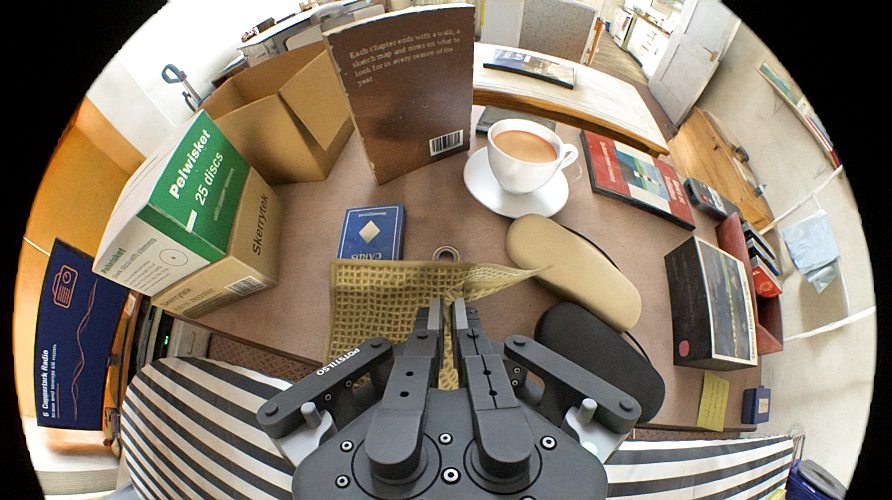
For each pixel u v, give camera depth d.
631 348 0.202
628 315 0.210
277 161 0.250
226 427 0.182
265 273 0.241
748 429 0.202
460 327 0.116
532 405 0.099
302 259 0.272
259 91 0.260
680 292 0.226
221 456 0.177
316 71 0.173
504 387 0.073
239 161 0.185
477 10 1.150
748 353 0.166
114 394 0.428
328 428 0.075
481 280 0.145
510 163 0.208
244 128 0.182
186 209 0.126
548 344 0.211
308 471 0.055
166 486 0.166
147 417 0.183
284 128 0.196
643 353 0.213
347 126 0.293
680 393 0.225
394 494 0.052
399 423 0.060
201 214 0.145
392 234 0.249
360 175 0.293
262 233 0.238
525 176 0.217
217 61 0.502
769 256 0.187
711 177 0.827
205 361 0.202
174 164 0.099
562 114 0.352
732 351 0.169
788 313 0.542
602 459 0.062
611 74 1.457
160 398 0.188
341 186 0.291
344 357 0.096
